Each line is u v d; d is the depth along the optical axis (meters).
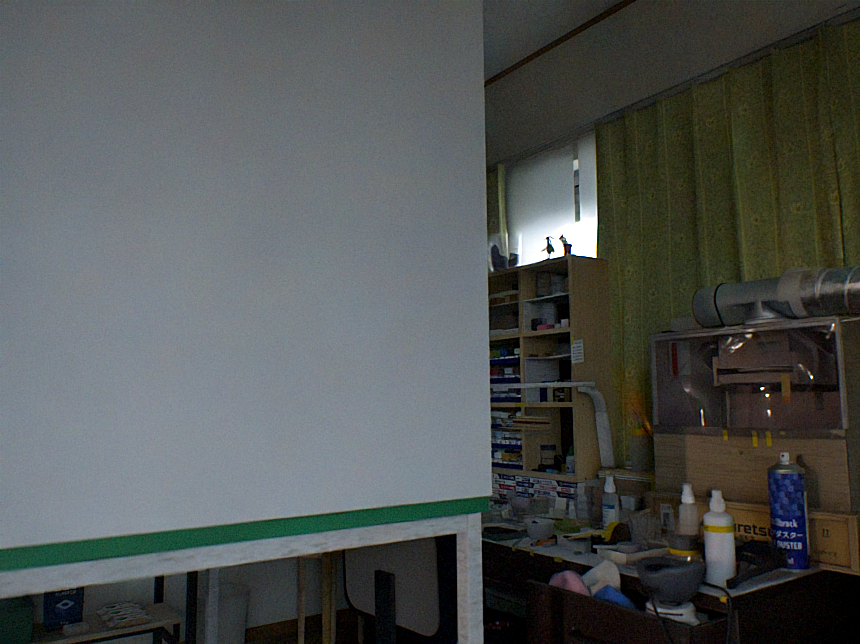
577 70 2.622
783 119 1.882
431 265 1.150
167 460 0.885
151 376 0.884
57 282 0.833
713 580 1.220
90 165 0.867
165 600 2.876
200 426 0.913
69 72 0.863
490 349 2.417
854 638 1.385
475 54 1.249
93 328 0.851
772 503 1.355
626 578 1.315
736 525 1.490
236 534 0.932
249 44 1.003
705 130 2.091
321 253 1.037
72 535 0.817
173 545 0.885
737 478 1.521
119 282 0.873
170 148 0.925
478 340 1.191
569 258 2.067
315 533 1.007
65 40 0.864
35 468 0.802
